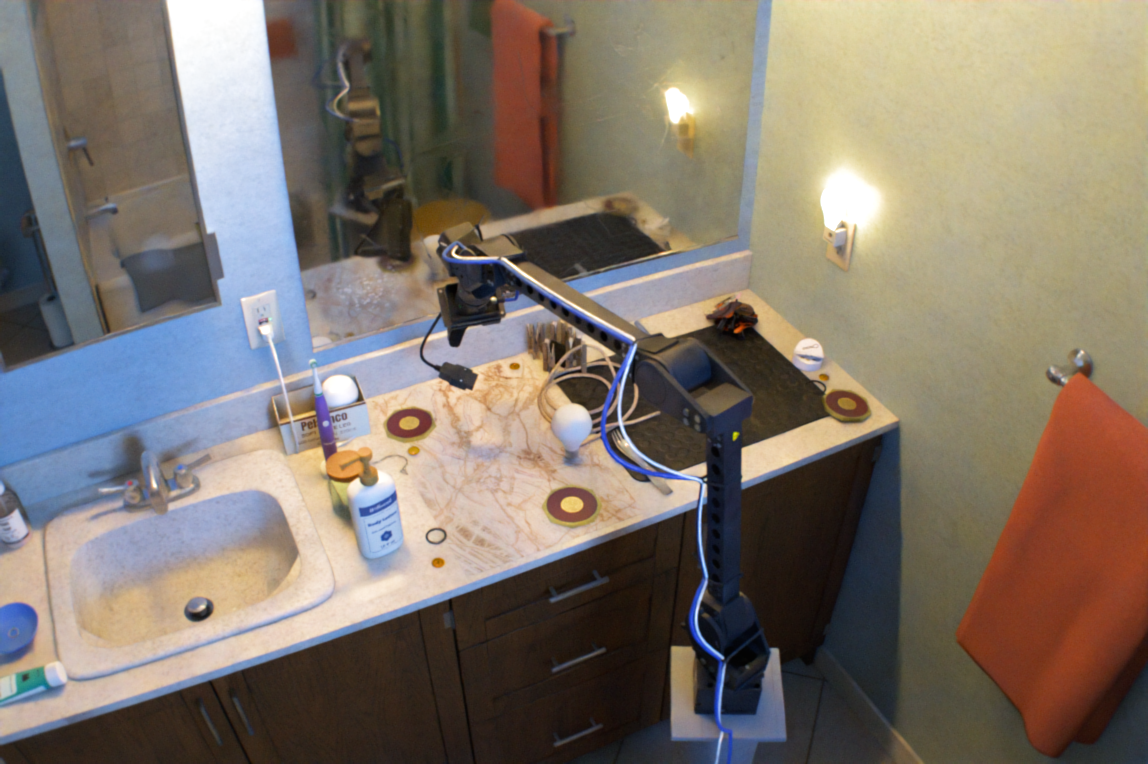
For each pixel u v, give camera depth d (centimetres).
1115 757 156.3
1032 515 151.3
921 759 216.9
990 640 169.2
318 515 171.9
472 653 175.5
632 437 188.7
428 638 167.2
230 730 157.4
